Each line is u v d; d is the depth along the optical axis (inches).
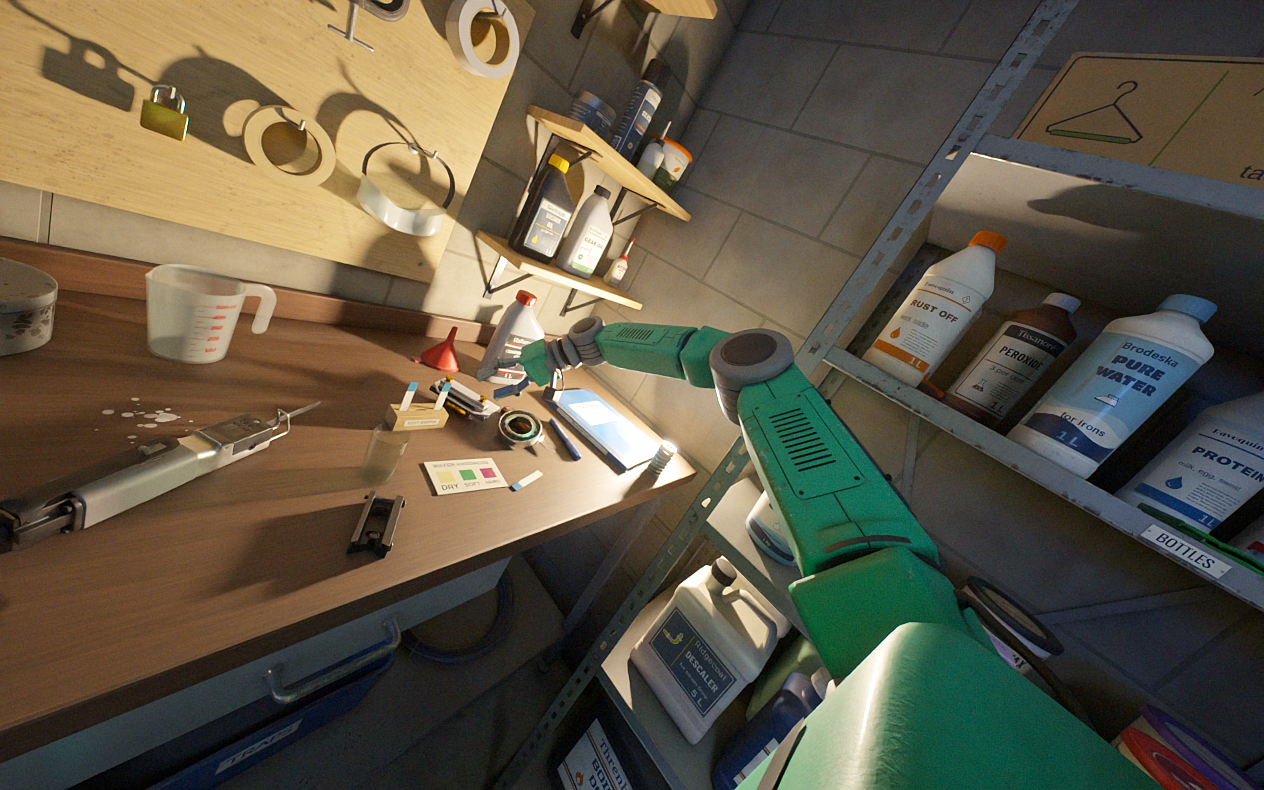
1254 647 23.73
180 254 25.45
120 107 20.48
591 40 35.66
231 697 15.78
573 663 53.74
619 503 31.46
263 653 14.22
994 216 24.74
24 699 10.26
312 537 17.39
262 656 14.27
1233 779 20.39
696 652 29.52
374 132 28.10
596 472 33.22
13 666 10.62
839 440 13.93
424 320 38.63
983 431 19.35
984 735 3.56
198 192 23.95
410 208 32.36
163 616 12.90
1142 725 22.50
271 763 29.30
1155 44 27.68
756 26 44.88
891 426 35.01
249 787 27.87
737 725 32.60
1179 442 22.24
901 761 3.01
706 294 46.18
